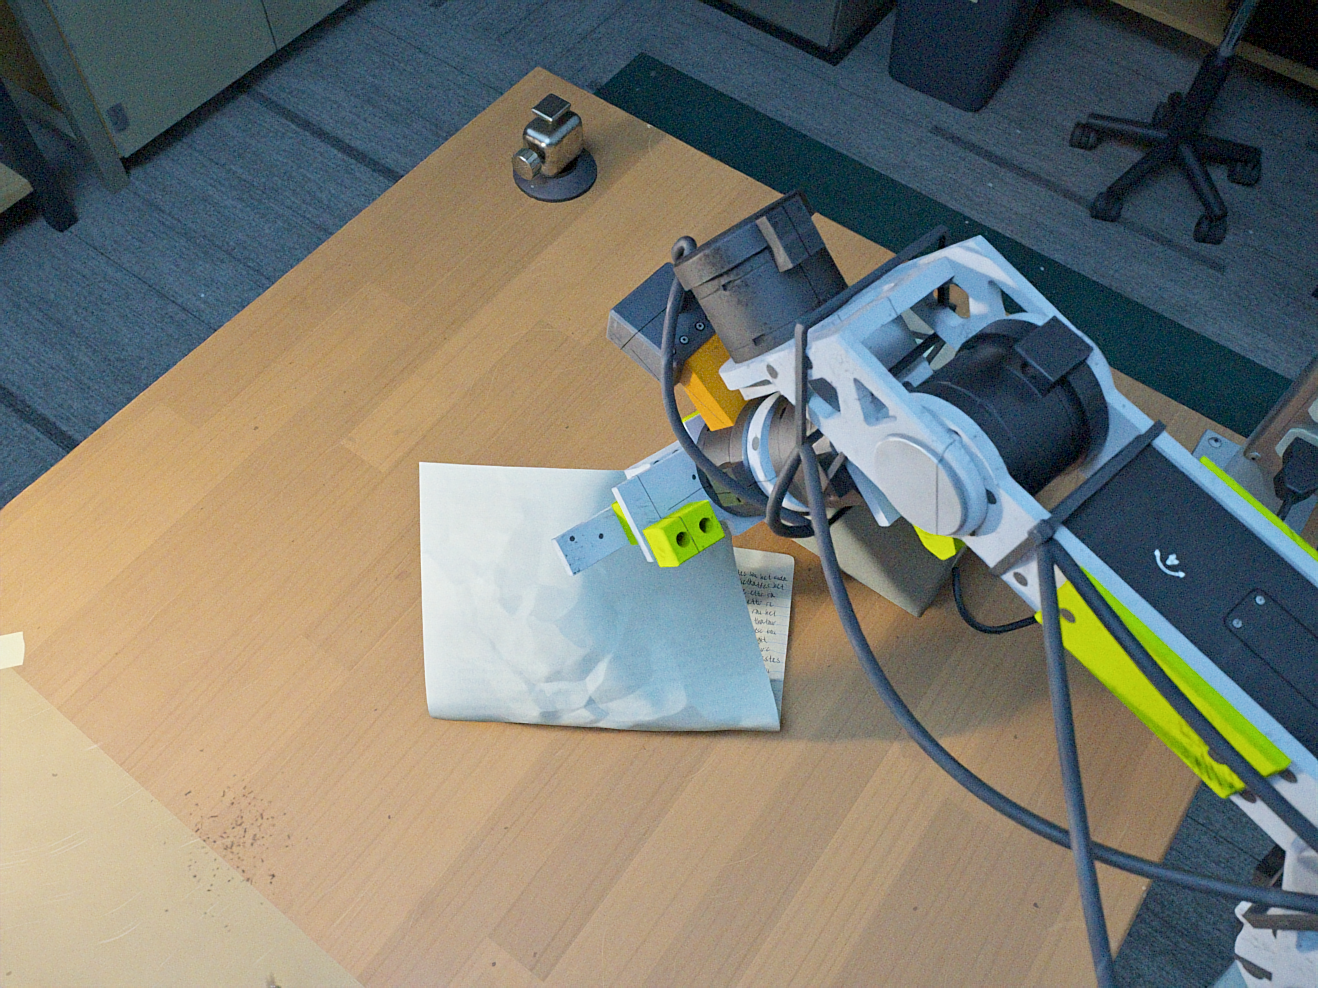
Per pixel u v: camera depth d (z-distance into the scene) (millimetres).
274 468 839
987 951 681
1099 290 2090
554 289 933
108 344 1967
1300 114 2352
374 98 2298
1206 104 2058
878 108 2325
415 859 699
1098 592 366
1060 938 686
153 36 2009
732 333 479
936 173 2235
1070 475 855
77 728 735
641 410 874
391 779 724
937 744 390
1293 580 383
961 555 795
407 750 734
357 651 767
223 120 2253
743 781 730
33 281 2033
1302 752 352
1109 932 689
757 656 726
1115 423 413
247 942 672
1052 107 2341
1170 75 2402
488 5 2455
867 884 699
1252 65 2426
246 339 898
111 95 2001
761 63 2385
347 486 832
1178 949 1511
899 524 718
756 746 742
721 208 984
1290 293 2102
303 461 842
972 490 392
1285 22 2131
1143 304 2079
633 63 2371
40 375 1929
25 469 1835
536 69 1068
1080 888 333
